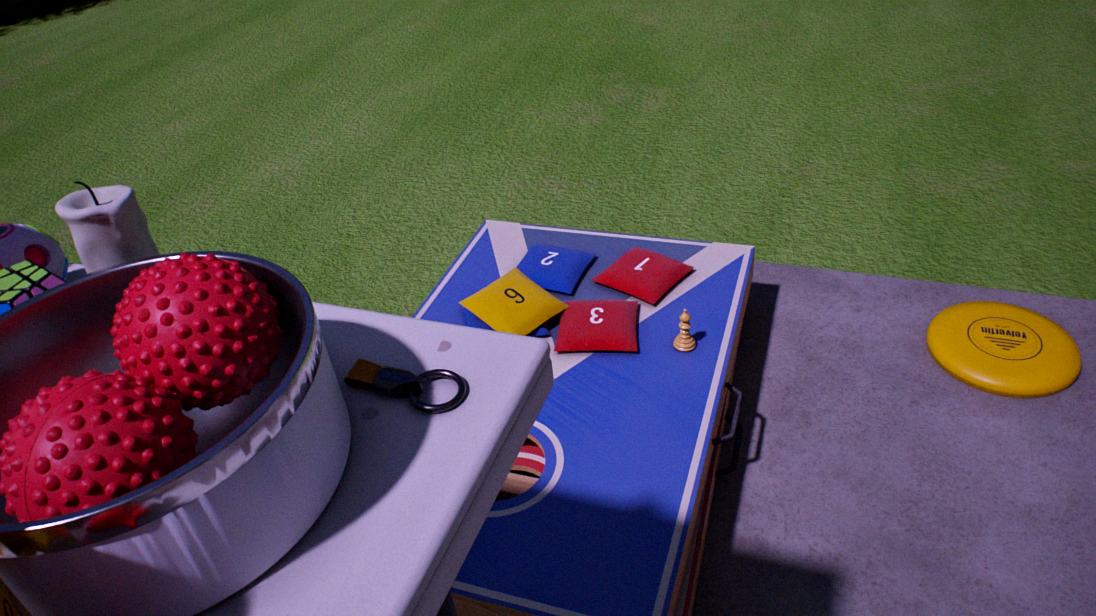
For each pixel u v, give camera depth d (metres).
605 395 1.305
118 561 0.327
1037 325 1.518
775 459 1.353
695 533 1.157
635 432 1.231
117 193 0.489
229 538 0.352
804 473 1.322
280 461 0.365
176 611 0.353
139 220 0.496
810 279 1.764
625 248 1.663
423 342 0.514
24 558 0.316
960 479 1.278
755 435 1.402
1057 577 1.118
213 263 0.419
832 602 1.126
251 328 0.414
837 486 1.293
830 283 1.745
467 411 0.457
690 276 1.558
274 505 0.368
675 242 1.663
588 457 1.198
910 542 1.192
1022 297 1.639
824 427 1.401
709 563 1.200
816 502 1.271
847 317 1.644
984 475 1.279
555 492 1.149
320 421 0.396
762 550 1.209
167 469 0.361
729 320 1.433
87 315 0.469
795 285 1.752
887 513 1.240
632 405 1.280
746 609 1.131
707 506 1.197
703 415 1.246
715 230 2.104
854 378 1.494
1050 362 1.432
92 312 0.470
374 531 0.393
